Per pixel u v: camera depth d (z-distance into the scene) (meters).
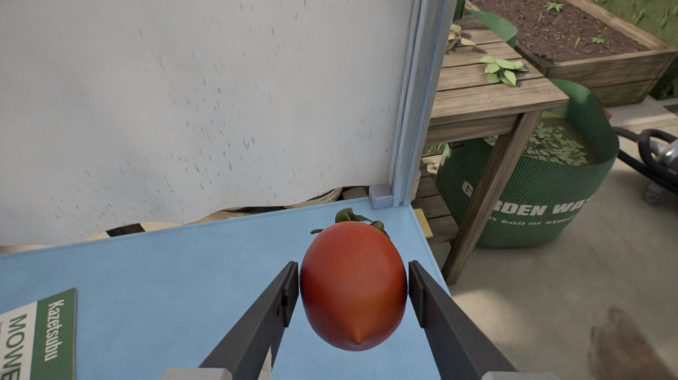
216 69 0.369
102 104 0.368
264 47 0.361
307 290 0.163
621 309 1.164
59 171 0.429
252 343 0.103
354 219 0.214
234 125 0.424
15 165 0.402
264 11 0.338
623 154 1.441
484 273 1.260
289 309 0.152
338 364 0.388
